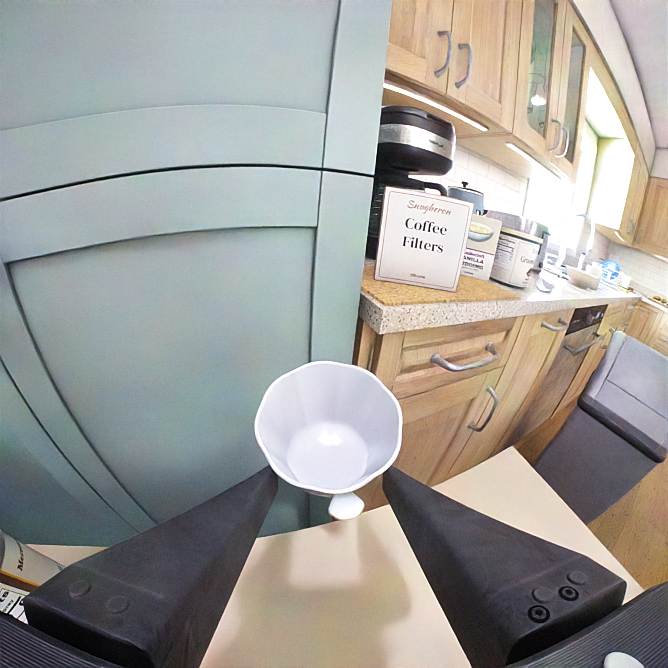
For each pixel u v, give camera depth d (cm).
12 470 19.9
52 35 6.6
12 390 16.7
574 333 76.8
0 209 10.4
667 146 101.9
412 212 34.0
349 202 25.9
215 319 26.8
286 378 16.4
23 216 12.0
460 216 33.2
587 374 131.4
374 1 14.2
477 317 38.4
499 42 41.1
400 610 15.8
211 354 28.4
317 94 19.3
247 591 16.2
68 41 7.5
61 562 11.9
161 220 19.2
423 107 57.9
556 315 58.9
